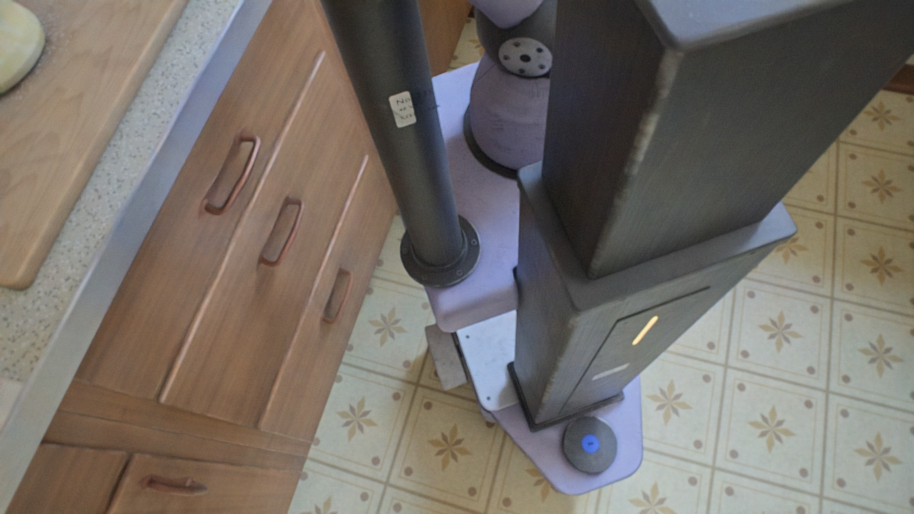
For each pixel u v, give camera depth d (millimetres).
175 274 633
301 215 829
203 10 597
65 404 531
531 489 1226
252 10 620
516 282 663
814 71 226
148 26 569
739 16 184
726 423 1246
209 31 584
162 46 578
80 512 565
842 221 1409
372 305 1421
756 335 1316
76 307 477
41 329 466
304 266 953
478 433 1281
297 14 753
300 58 787
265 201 786
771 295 1351
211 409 768
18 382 449
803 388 1261
